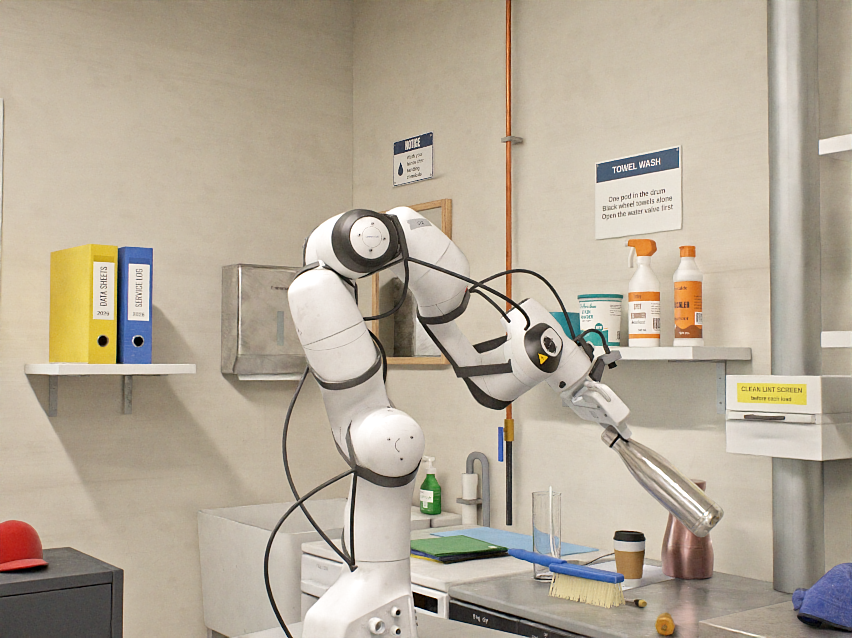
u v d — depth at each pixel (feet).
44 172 9.954
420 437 5.496
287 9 11.580
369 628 5.463
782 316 6.953
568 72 9.262
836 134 7.171
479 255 10.177
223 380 10.987
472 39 10.346
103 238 10.273
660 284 8.370
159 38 10.681
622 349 7.782
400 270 5.904
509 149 9.662
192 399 10.774
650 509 8.394
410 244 5.822
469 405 10.241
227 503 10.971
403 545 5.686
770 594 6.849
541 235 9.486
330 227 5.630
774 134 7.044
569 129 9.234
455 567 7.737
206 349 10.883
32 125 9.901
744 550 7.677
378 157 11.611
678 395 8.198
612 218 8.773
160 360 10.583
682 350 7.336
